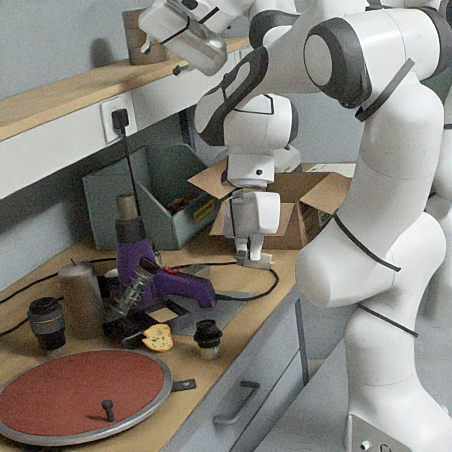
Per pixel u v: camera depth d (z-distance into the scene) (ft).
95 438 3.729
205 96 4.573
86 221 7.195
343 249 3.762
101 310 4.983
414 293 3.997
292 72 3.965
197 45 5.362
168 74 6.451
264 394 5.259
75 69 7.013
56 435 3.744
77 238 7.062
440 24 3.488
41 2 6.526
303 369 6.059
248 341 4.670
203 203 6.758
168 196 7.422
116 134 5.696
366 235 3.707
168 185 7.383
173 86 6.558
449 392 4.762
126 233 5.062
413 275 3.968
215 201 6.978
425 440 3.966
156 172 7.384
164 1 5.147
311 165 8.402
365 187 3.616
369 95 3.402
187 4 5.073
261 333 4.814
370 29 3.344
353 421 4.188
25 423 3.878
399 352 4.033
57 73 6.764
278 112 4.594
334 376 5.172
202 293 5.142
